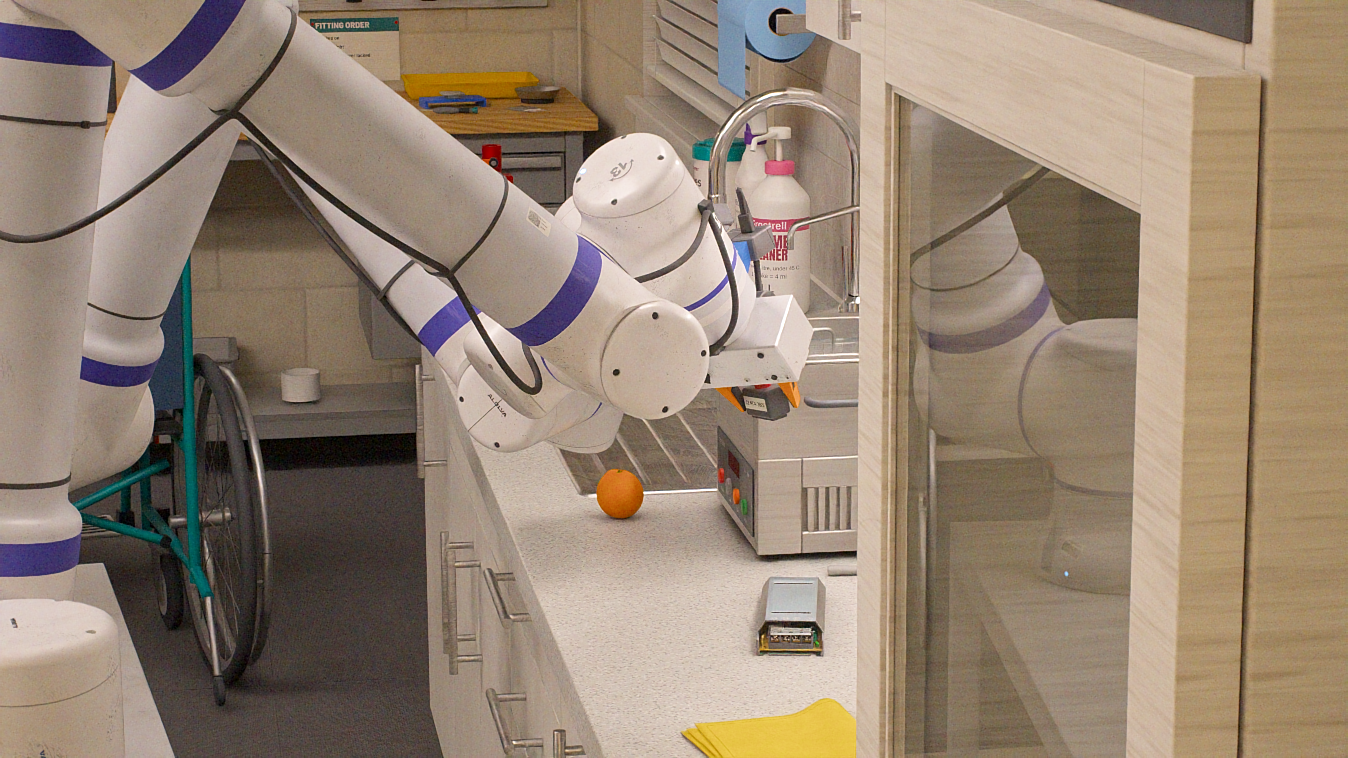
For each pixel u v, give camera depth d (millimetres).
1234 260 1166
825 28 2890
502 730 3256
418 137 2347
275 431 6922
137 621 5918
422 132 2353
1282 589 1196
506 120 6606
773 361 2716
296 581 6191
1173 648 1198
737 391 2822
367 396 7096
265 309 7212
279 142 2313
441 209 2359
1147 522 1224
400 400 7051
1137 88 1216
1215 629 1197
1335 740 1213
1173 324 1182
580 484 3288
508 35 7170
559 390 2598
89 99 2361
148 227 3195
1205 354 1172
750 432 2995
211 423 6894
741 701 2560
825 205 4434
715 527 3122
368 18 7105
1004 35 1411
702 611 2823
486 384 2886
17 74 2324
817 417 2964
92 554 6405
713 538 3079
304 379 6975
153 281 3234
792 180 4235
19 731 2225
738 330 2722
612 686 2603
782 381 2736
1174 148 1172
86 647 2247
